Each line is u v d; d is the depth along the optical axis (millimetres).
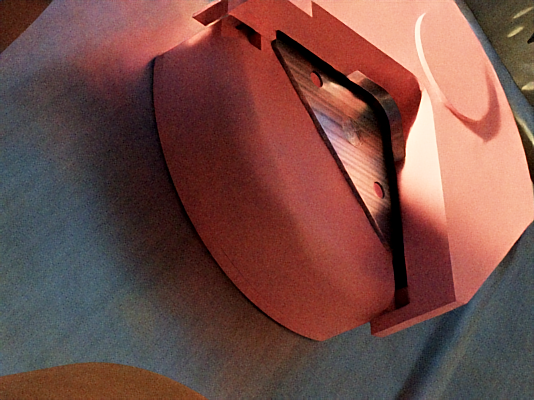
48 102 171
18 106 167
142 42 192
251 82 182
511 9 602
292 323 189
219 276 183
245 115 179
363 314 187
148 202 178
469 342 227
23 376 107
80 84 178
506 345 237
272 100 184
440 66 205
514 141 216
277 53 189
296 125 186
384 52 194
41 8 69
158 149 185
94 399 102
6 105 165
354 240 185
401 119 201
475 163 202
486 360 229
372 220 190
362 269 184
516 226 204
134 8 194
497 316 239
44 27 177
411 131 199
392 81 200
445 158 195
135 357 164
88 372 109
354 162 192
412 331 215
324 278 181
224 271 184
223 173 179
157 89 188
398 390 205
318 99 192
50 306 157
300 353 190
